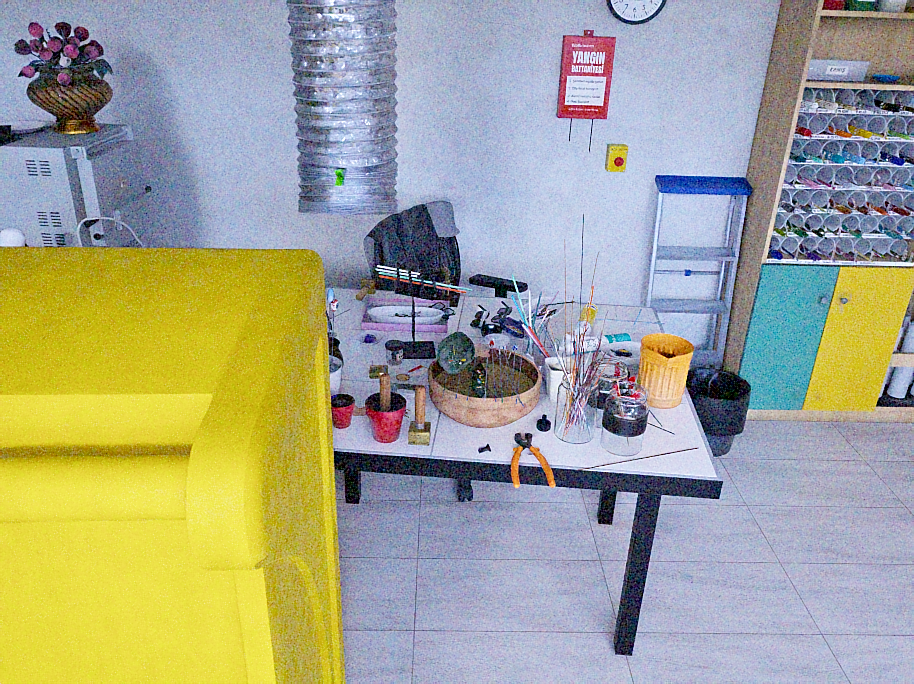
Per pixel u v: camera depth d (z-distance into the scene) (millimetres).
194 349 949
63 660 1028
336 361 1903
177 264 1212
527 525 2646
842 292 3036
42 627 998
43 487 758
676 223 3262
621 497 2810
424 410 1729
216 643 1032
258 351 950
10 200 2298
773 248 3018
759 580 2432
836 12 2600
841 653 2171
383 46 1513
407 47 2801
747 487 2892
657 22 2907
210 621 1013
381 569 2424
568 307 2540
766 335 3115
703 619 2273
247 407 830
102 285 1124
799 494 2862
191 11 2862
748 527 2674
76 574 961
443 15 2755
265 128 3056
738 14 2900
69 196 2284
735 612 2303
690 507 2768
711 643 2189
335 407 1765
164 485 767
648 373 1918
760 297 3040
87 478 764
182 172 3128
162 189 3158
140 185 2623
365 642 2153
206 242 3263
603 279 3370
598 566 2468
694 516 2721
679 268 3354
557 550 2532
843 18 2890
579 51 2896
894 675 2106
